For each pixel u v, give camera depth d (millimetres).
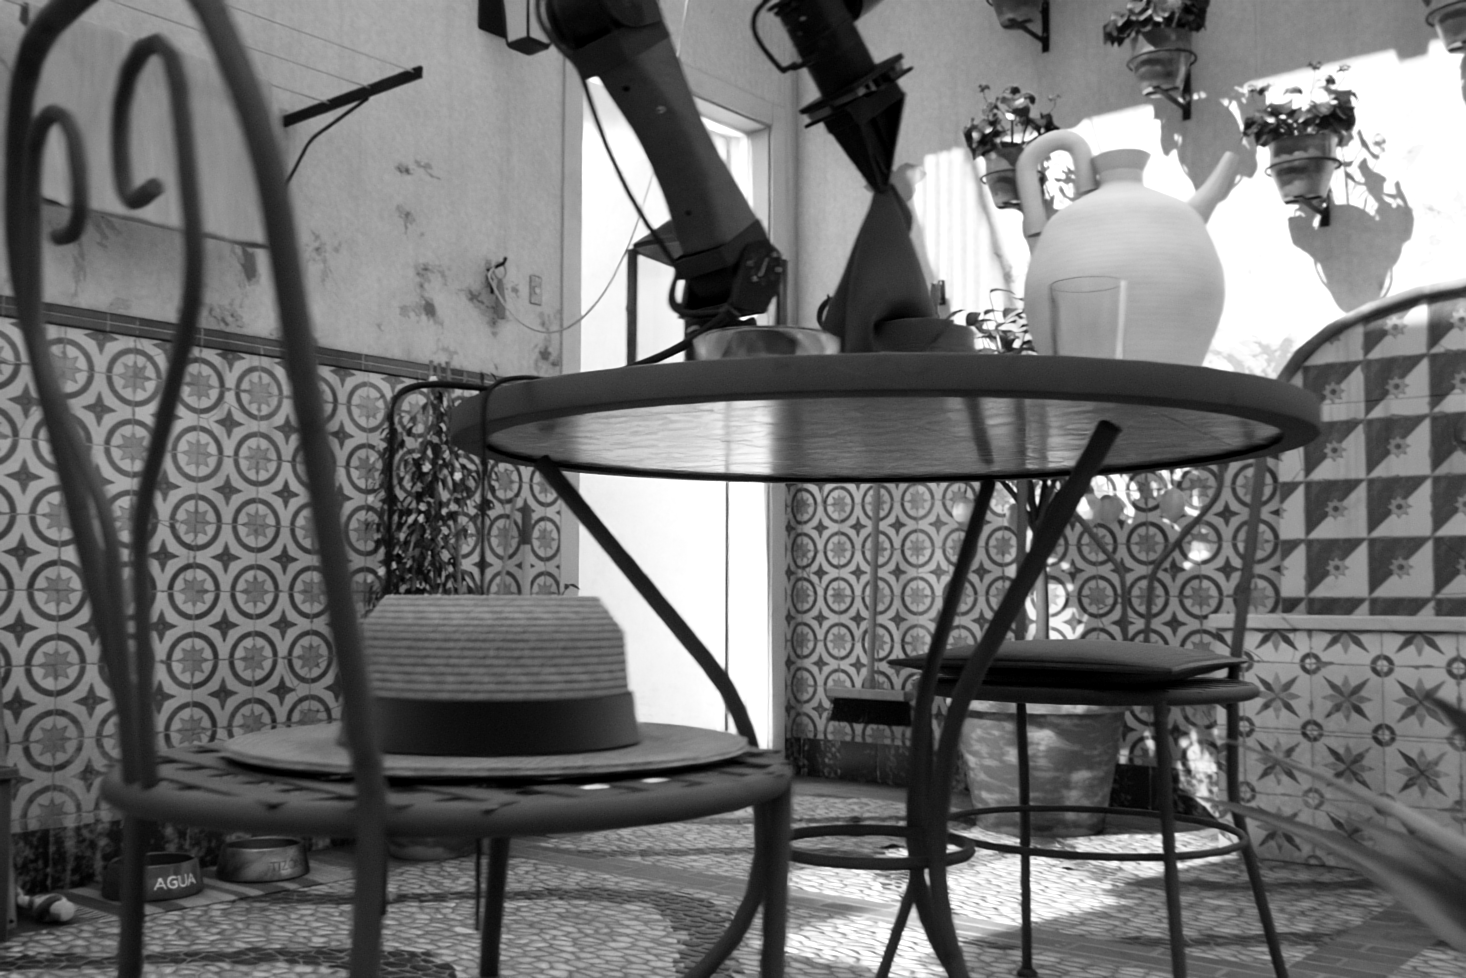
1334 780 798
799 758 4431
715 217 1259
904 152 4294
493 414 1150
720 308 1262
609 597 4767
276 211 642
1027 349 3566
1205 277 1273
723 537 4468
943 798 1250
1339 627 2937
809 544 4444
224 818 710
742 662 4400
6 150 859
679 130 1235
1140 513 3757
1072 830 3293
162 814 734
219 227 2754
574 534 3718
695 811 755
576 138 3771
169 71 682
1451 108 3325
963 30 4181
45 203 2513
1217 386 1034
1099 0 3908
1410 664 2858
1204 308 1278
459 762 809
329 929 2352
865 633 4295
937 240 4206
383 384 3264
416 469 3045
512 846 3142
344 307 3194
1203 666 1687
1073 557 3874
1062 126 3963
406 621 857
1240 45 3651
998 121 4093
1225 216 3656
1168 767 1590
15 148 857
